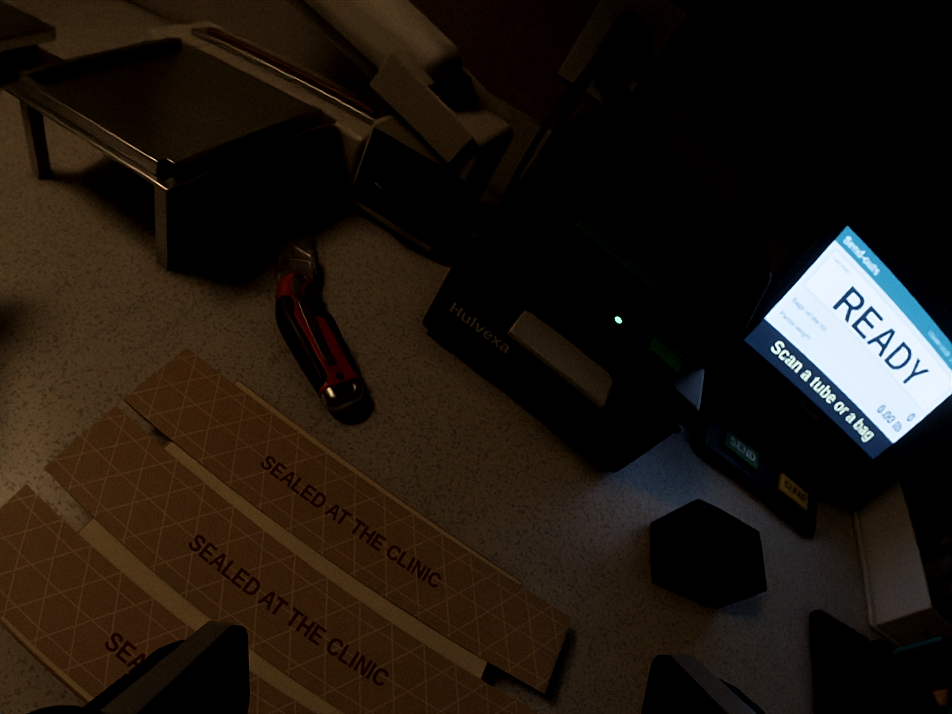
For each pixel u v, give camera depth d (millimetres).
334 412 293
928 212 351
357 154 367
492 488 312
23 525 167
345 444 285
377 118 373
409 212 386
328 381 281
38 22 322
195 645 71
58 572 165
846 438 427
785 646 350
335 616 210
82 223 283
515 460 333
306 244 348
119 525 188
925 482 516
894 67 290
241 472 227
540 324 303
